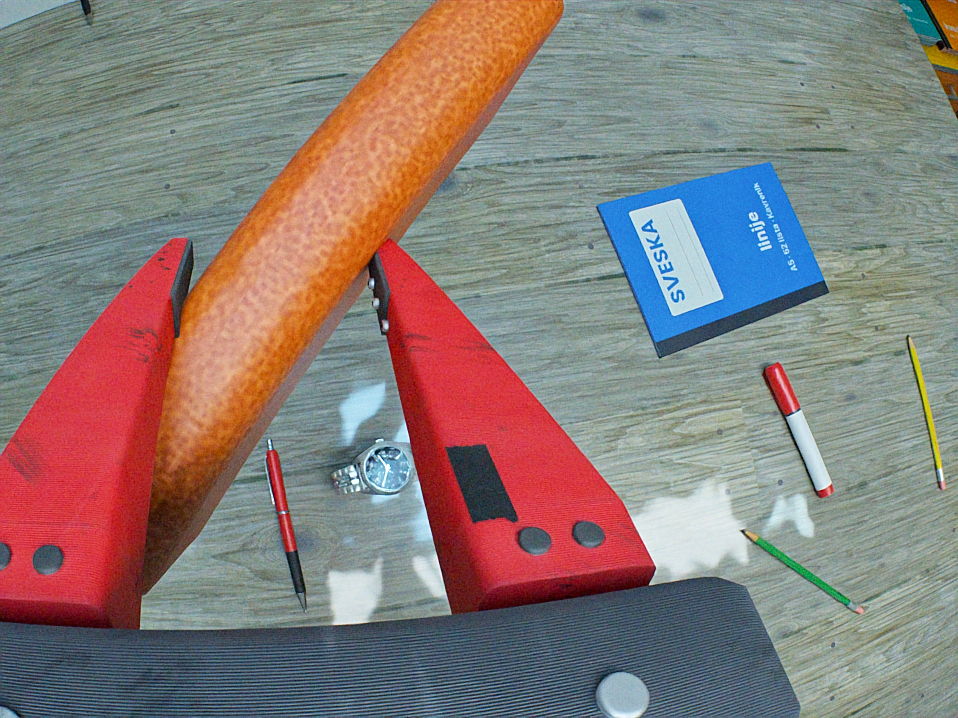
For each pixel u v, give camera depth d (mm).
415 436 115
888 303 621
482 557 82
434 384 111
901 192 655
